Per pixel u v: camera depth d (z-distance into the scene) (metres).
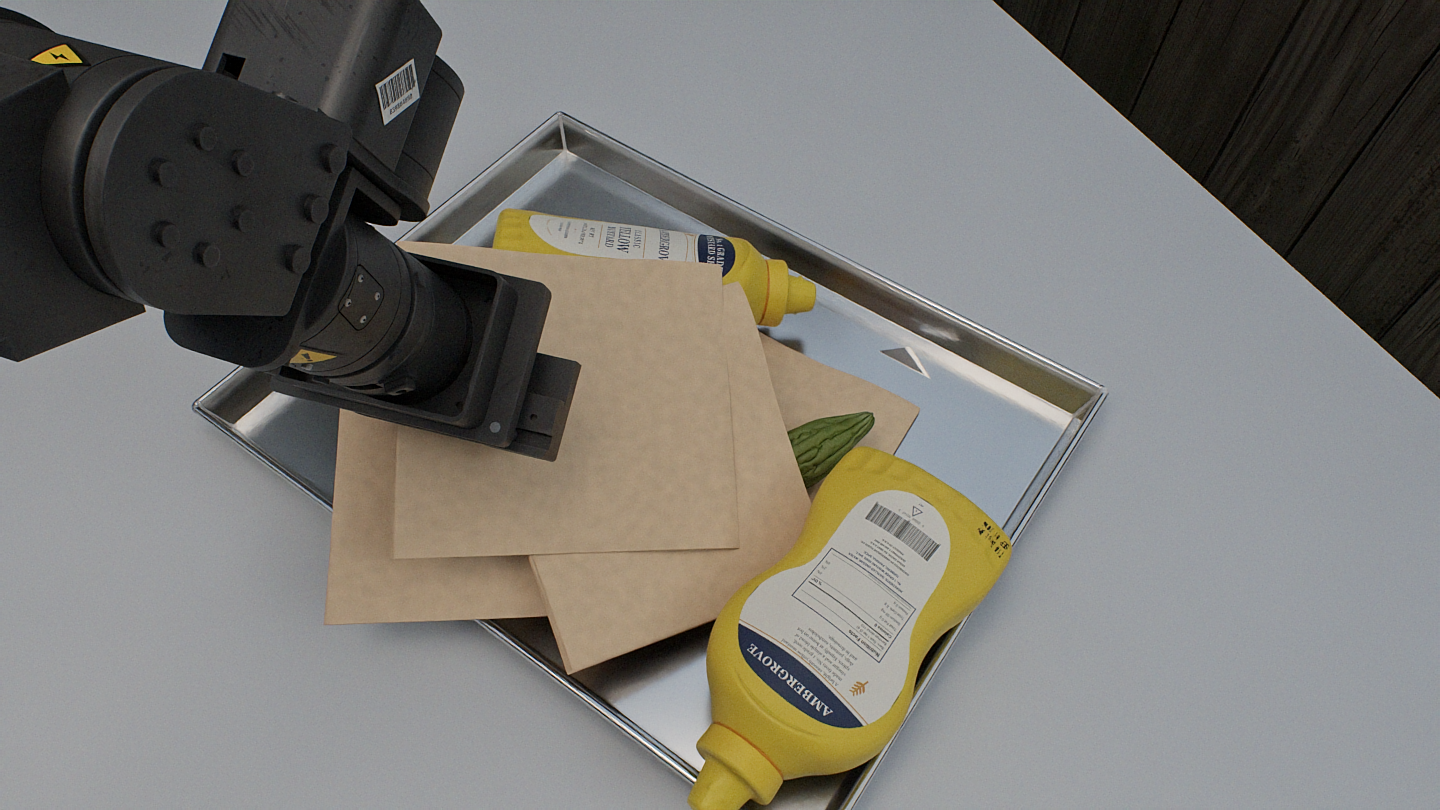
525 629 0.494
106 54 0.213
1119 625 0.498
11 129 0.192
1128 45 1.288
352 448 0.471
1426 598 0.507
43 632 0.493
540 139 0.669
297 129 0.249
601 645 0.450
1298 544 0.523
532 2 0.786
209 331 0.291
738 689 0.410
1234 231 0.650
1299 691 0.479
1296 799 0.451
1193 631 0.496
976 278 0.627
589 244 0.529
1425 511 0.535
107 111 0.203
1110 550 0.521
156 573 0.511
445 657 0.486
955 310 0.612
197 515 0.530
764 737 0.403
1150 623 0.498
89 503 0.533
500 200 0.659
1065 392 0.562
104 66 0.208
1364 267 1.107
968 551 0.447
